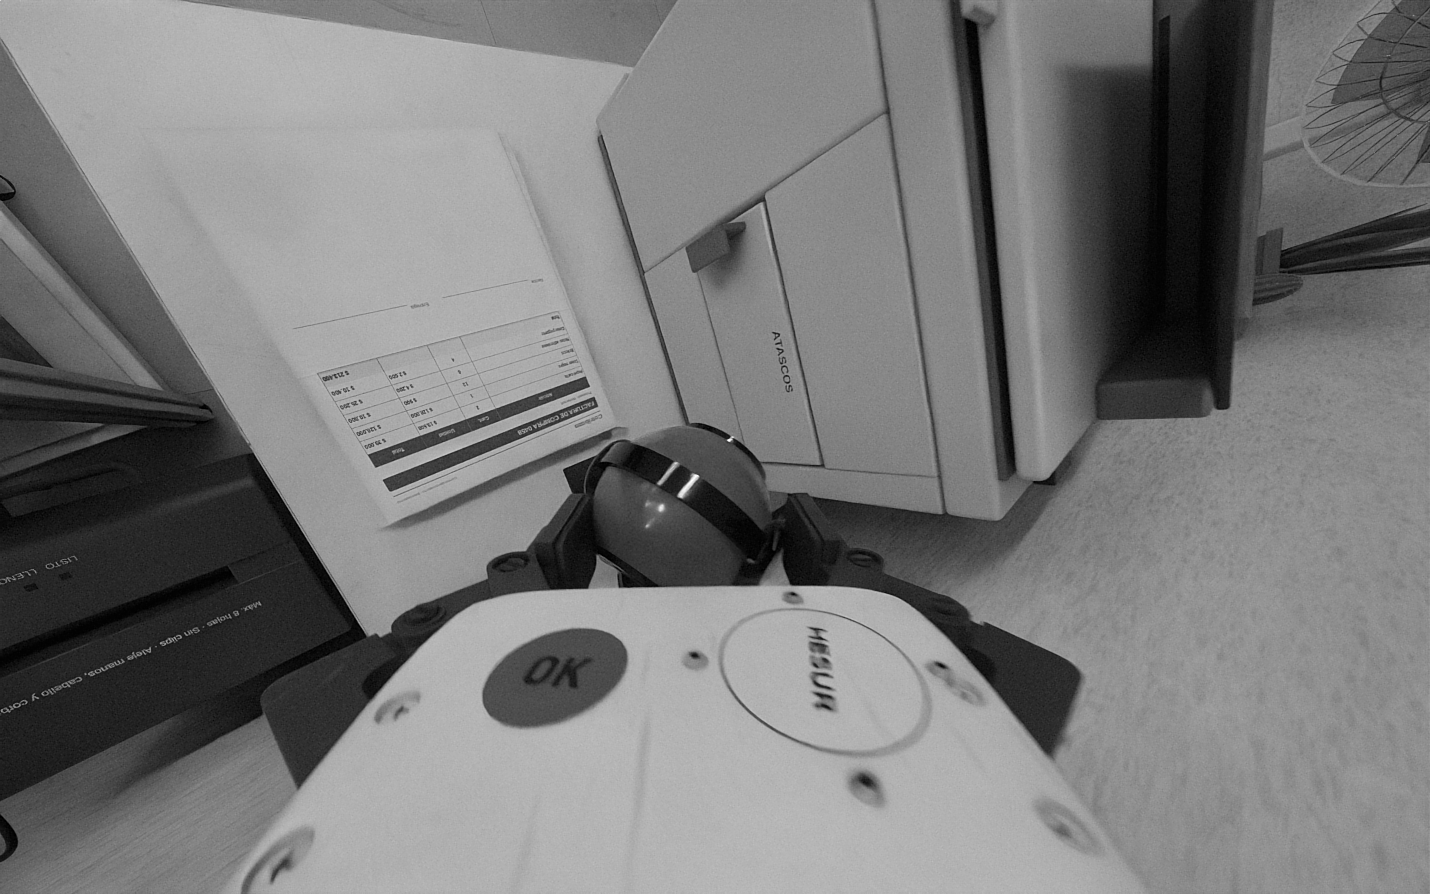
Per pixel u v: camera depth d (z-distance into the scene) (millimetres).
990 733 56
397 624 95
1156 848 204
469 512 385
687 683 60
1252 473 443
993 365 244
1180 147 351
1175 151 354
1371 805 197
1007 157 202
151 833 407
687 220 379
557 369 410
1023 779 50
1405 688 235
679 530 127
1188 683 269
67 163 647
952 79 207
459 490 366
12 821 489
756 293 350
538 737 52
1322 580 309
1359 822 193
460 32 938
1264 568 332
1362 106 635
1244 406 580
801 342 336
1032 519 476
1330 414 503
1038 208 210
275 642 483
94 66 253
